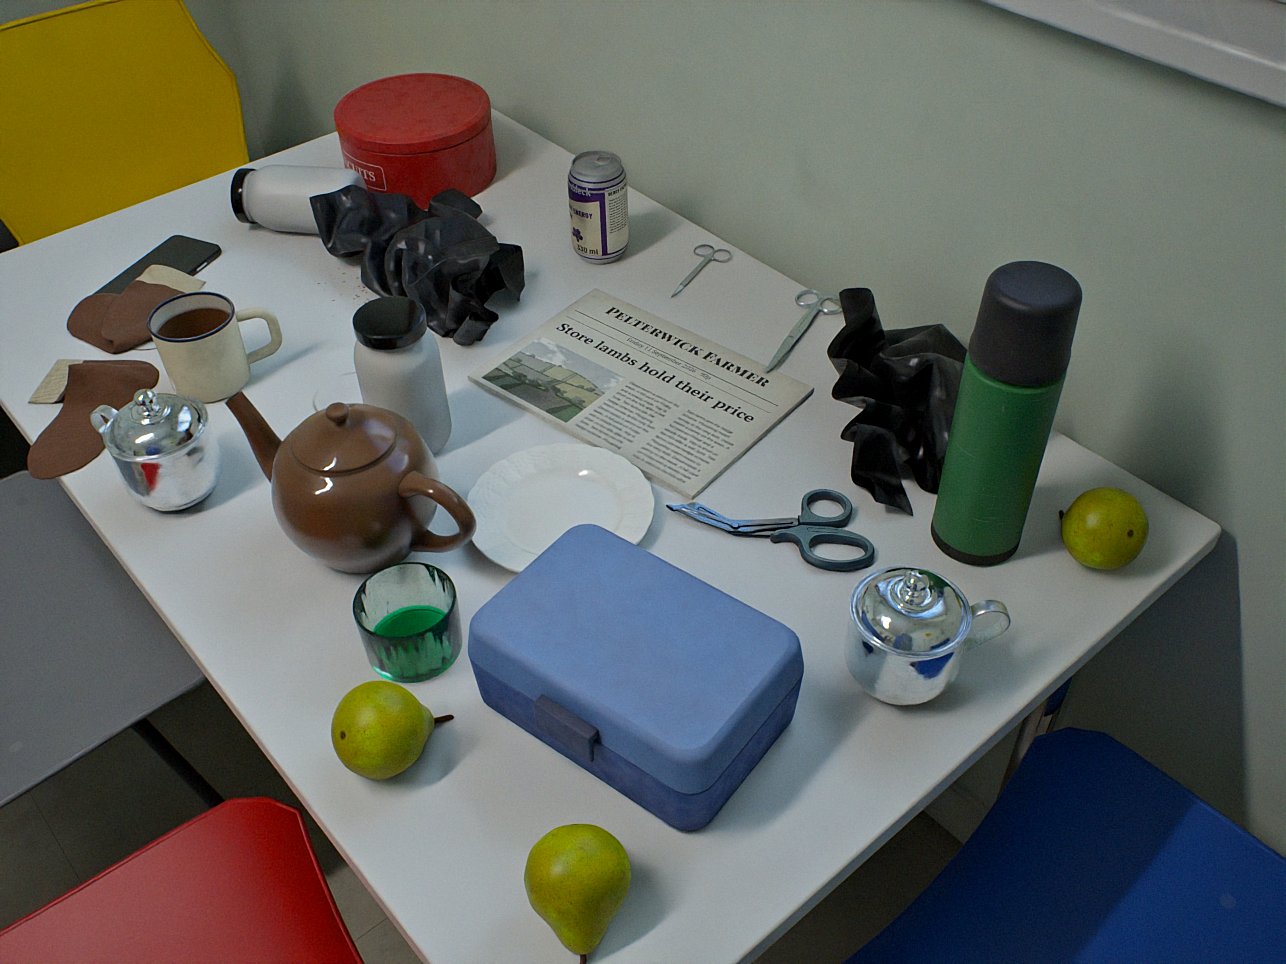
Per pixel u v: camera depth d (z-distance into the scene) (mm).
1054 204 1064
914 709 924
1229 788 1234
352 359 1258
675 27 1337
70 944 1076
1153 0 904
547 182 1521
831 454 1138
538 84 1598
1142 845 1131
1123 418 1116
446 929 801
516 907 811
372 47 1907
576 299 1332
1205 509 1093
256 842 1145
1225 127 913
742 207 1395
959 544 1019
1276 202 910
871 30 1129
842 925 1567
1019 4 953
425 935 798
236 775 1748
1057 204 1062
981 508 983
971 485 973
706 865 832
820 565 1025
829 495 1087
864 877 1615
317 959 1077
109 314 1307
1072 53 982
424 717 874
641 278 1360
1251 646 1126
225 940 1083
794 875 825
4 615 1380
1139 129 968
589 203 1321
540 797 873
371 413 995
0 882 1631
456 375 1236
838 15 1151
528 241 1420
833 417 1178
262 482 1123
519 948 791
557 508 1084
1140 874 1114
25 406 1211
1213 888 1100
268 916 1100
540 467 1115
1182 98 929
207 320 1228
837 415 1180
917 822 1674
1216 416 1039
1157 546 1045
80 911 1093
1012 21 1011
